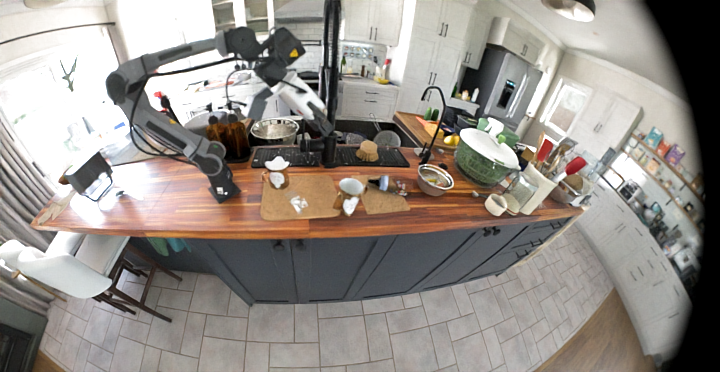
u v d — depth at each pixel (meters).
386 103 2.026
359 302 1.152
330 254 0.600
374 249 0.571
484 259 0.780
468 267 0.838
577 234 1.278
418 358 0.860
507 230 0.562
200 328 1.017
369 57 2.014
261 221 0.464
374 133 1.090
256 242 0.523
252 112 0.344
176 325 1.010
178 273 1.282
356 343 0.971
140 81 0.275
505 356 0.715
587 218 1.151
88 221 0.465
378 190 0.533
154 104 2.331
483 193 0.534
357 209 0.487
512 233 0.588
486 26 1.198
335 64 0.395
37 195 0.831
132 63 0.215
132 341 0.876
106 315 0.958
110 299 0.795
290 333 1.028
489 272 1.011
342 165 0.622
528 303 0.918
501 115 1.741
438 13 1.131
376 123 1.038
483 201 0.505
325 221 0.462
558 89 1.473
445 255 0.672
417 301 1.118
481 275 1.030
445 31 1.257
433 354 0.859
